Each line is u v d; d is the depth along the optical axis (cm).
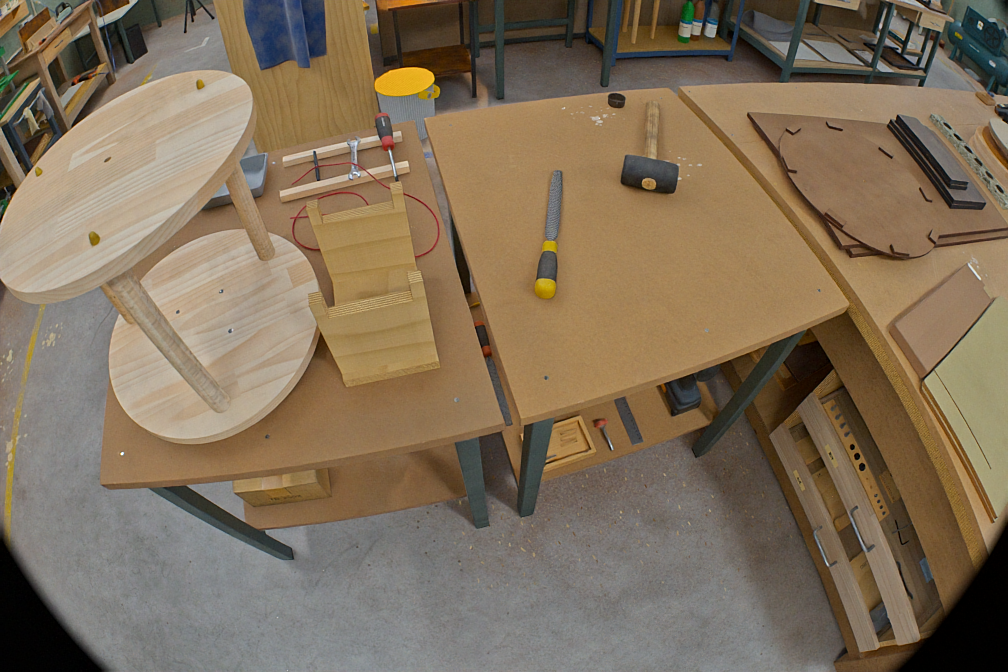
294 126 213.9
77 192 40.2
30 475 109.3
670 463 127.9
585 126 105.1
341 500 101.3
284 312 67.8
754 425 125.5
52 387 135.0
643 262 80.1
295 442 60.1
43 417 125.9
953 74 355.9
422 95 206.4
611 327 72.1
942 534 55.3
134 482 53.3
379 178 94.0
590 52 285.0
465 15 264.6
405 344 63.8
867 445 92.0
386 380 66.6
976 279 73.0
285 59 188.7
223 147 43.0
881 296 74.3
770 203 89.9
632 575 107.7
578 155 98.3
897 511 79.4
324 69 198.6
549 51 284.6
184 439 54.2
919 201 88.0
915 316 68.0
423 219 86.7
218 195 88.1
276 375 61.1
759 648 88.7
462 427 62.3
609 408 121.0
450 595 105.5
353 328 58.8
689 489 122.4
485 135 102.8
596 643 95.9
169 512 112.8
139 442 57.6
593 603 103.3
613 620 99.8
